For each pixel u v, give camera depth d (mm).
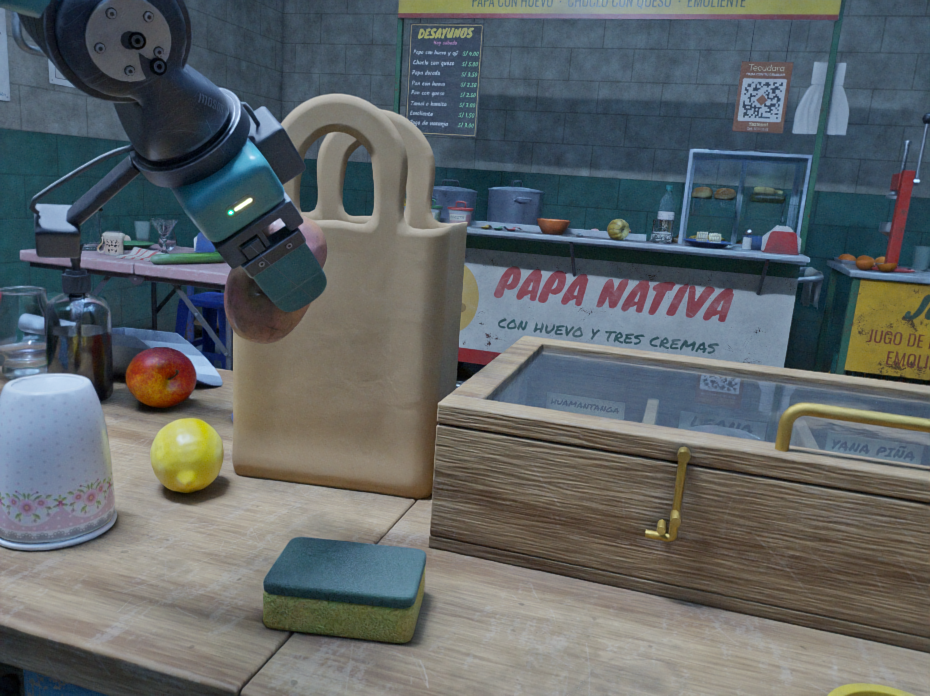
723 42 4583
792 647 483
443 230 618
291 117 618
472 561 565
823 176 4560
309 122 616
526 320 3578
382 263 631
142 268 2844
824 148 4530
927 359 3159
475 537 568
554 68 4903
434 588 524
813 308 4715
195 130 397
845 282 4633
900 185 3209
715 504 510
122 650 435
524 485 548
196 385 969
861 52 4380
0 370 975
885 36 4330
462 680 429
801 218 3163
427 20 5088
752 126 3144
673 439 510
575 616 502
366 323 644
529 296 3551
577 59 4851
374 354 648
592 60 4825
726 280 3278
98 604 478
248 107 441
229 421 840
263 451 683
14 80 3376
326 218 749
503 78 5012
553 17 3292
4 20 3285
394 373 649
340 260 636
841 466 481
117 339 936
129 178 433
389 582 467
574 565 549
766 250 3090
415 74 3523
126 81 363
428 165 723
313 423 671
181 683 419
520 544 558
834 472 483
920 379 3300
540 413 547
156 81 369
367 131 610
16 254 3502
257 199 429
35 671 453
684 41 4646
